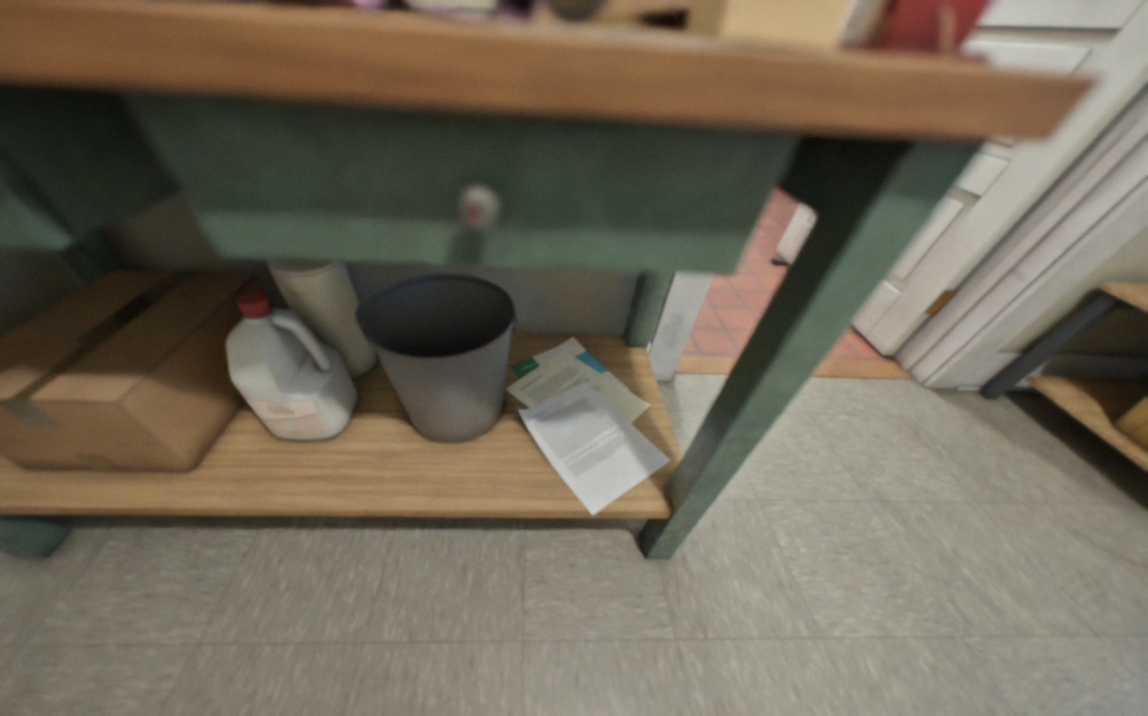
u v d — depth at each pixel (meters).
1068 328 1.107
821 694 0.692
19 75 0.223
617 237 0.340
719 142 0.288
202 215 0.320
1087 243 0.951
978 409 1.263
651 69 0.227
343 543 0.837
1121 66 0.867
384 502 0.680
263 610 0.738
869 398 1.272
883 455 1.100
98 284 0.785
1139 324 1.164
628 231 0.336
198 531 0.839
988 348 1.197
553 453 0.776
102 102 0.367
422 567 0.810
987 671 0.731
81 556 0.789
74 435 0.622
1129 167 0.882
